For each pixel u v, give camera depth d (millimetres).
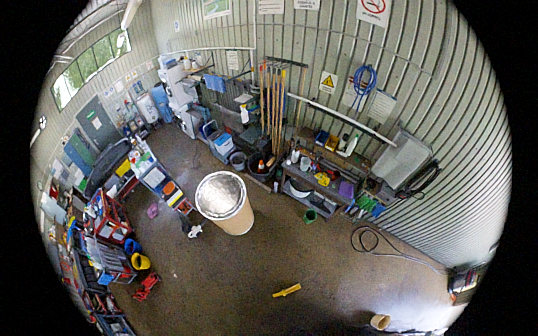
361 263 1704
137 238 1785
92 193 1388
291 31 1014
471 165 452
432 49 361
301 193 2100
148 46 2211
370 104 1070
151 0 1131
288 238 2039
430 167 838
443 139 680
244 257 1856
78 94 1003
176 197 1866
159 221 2065
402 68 669
